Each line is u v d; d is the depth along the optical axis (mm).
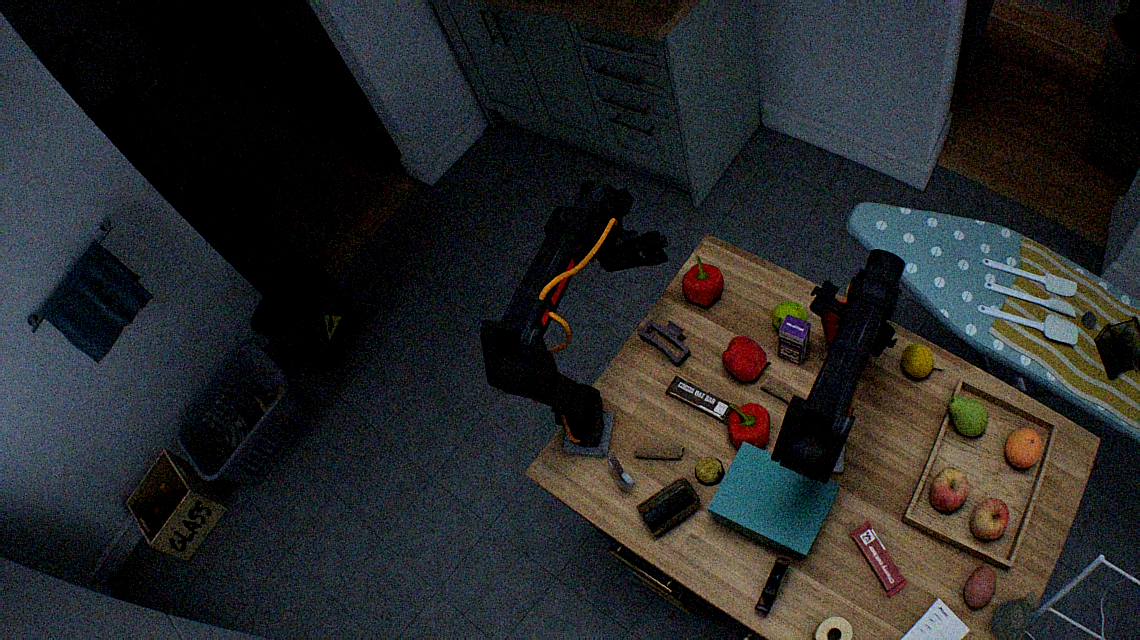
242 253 3322
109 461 2301
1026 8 2739
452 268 2819
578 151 2976
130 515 2470
